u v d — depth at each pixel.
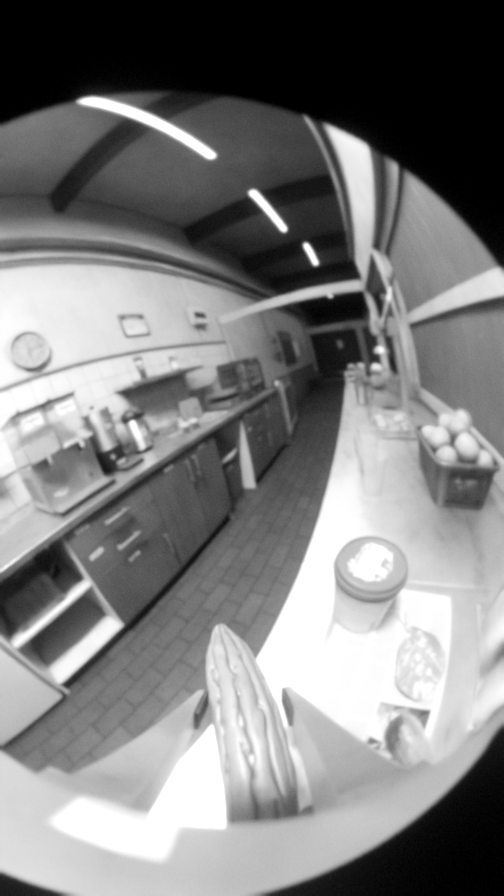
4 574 0.893
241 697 0.092
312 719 0.055
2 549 1.089
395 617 0.238
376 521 0.422
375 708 0.149
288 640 0.305
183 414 2.408
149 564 1.531
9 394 1.320
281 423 3.182
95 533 1.244
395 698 0.142
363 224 0.487
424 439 0.391
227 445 2.587
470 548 0.215
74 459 1.326
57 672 1.171
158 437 2.227
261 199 1.250
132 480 1.371
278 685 0.250
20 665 0.921
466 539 0.235
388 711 0.134
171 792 0.150
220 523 2.211
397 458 0.576
